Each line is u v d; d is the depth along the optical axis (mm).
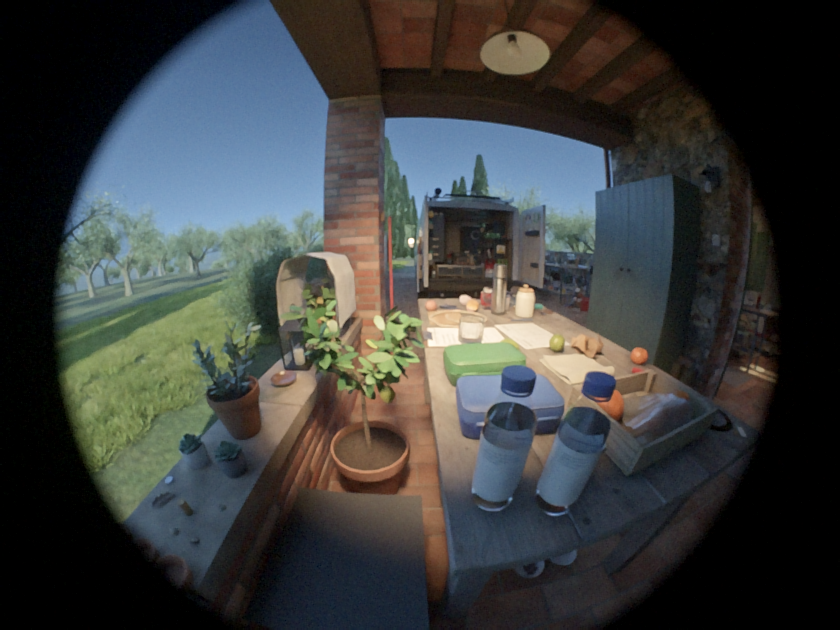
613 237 1865
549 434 427
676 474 247
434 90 1592
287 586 352
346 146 1714
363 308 2062
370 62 1158
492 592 542
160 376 1695
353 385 858
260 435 661
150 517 276
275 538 515
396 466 888
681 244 1201
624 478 282
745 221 878
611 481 285
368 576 422
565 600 448
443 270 4615
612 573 469
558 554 210
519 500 293
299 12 629
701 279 1230
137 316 3702
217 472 479
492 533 246
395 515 640
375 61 1214
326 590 365
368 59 1124
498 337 973
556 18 778
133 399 1239
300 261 1460
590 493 276
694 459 258
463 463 379
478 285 4502
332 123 1652
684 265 1242
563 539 216
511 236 4646
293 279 1451
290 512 599
